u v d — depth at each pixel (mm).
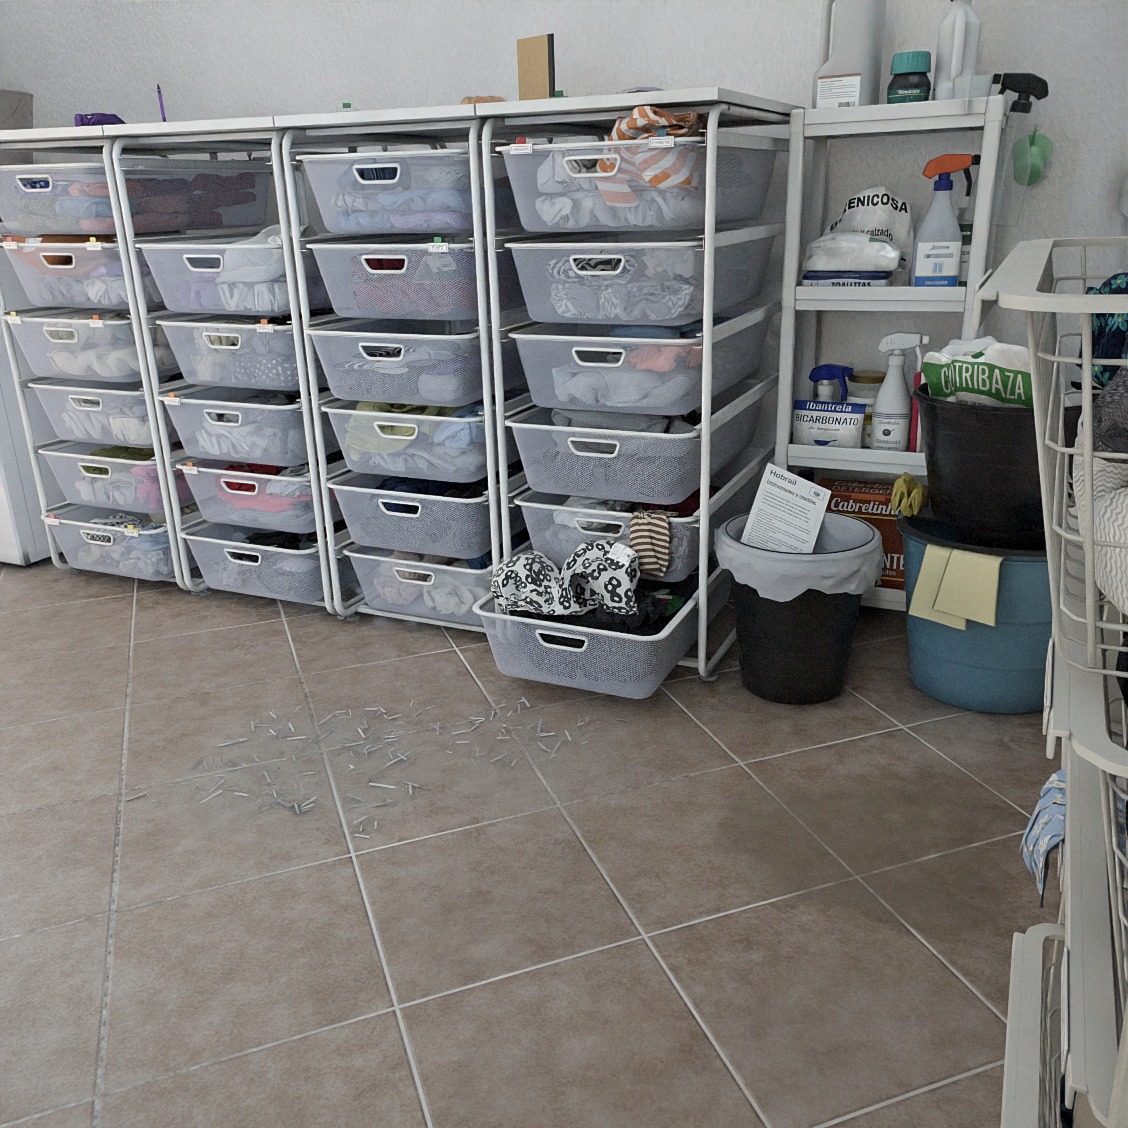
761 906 1368
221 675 2078
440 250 1881
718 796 1615
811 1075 1112
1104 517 482
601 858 1474
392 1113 1082
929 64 1934
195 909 1398
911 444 2093
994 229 2072
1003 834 1506
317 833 1553
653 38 2315
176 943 1336
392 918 1366
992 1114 1064
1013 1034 773
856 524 1913
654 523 1868
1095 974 572
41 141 2283
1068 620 564
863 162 2215
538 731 1814
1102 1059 519
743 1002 1211
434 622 2247
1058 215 2098
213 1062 1153
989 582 1703
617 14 2331
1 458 2602
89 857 1517
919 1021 1179
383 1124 1070
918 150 2165
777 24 2203
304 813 1604
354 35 2612
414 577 2234
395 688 2000
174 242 2268
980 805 1576
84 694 2018
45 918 1393
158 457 2354
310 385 2112
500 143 1823
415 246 1903
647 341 1784
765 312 2101
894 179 2200
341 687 2011
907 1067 1120
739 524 1945
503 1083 1112
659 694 1945
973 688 1833
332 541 2221
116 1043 1185
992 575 1699
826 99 2011
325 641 2222
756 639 1868
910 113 1883
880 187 2081
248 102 2800
